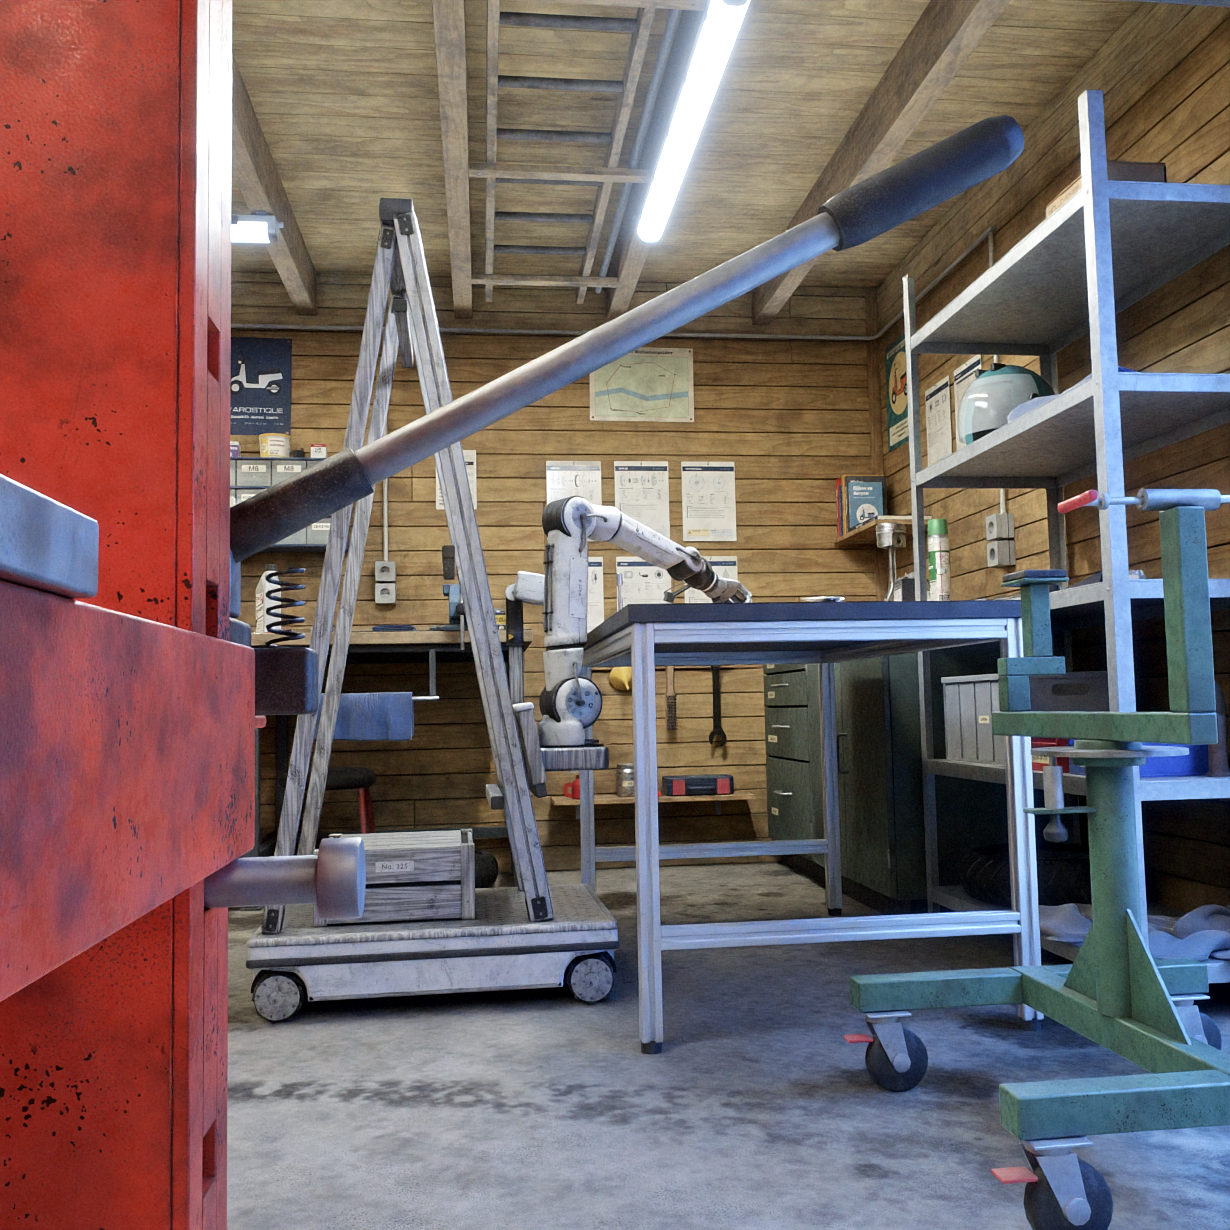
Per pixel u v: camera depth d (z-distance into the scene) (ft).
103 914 0.900
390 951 7.717
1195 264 8.555
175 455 1.349
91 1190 1.276
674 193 10.893
